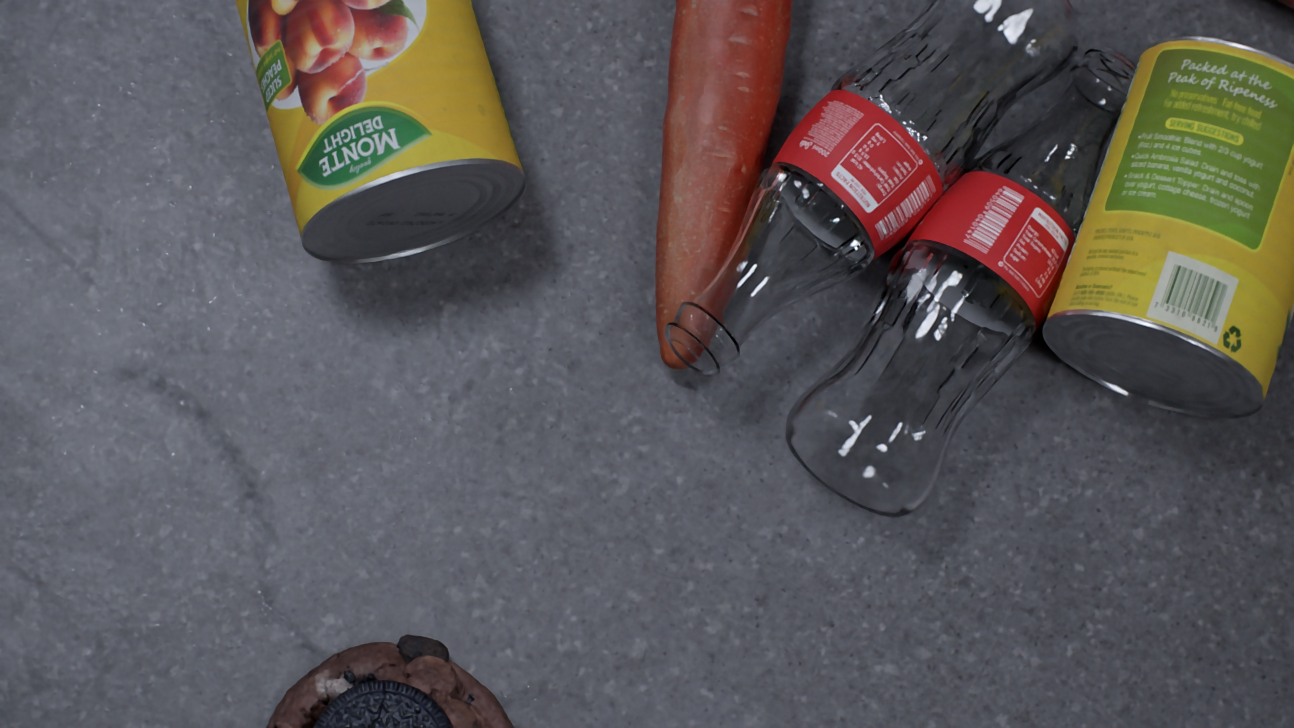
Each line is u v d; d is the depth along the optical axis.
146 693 1.087
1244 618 1.092
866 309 1.123
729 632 1.092
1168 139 1.067
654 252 1.129
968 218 1.081
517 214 1.133
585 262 1.128
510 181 1.094
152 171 1.139
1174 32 1.152
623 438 1.111
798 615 1.093
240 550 1.100
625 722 1.083
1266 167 1.060
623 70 1.148
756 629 1.092
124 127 1.143
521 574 1.098
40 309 1.125
